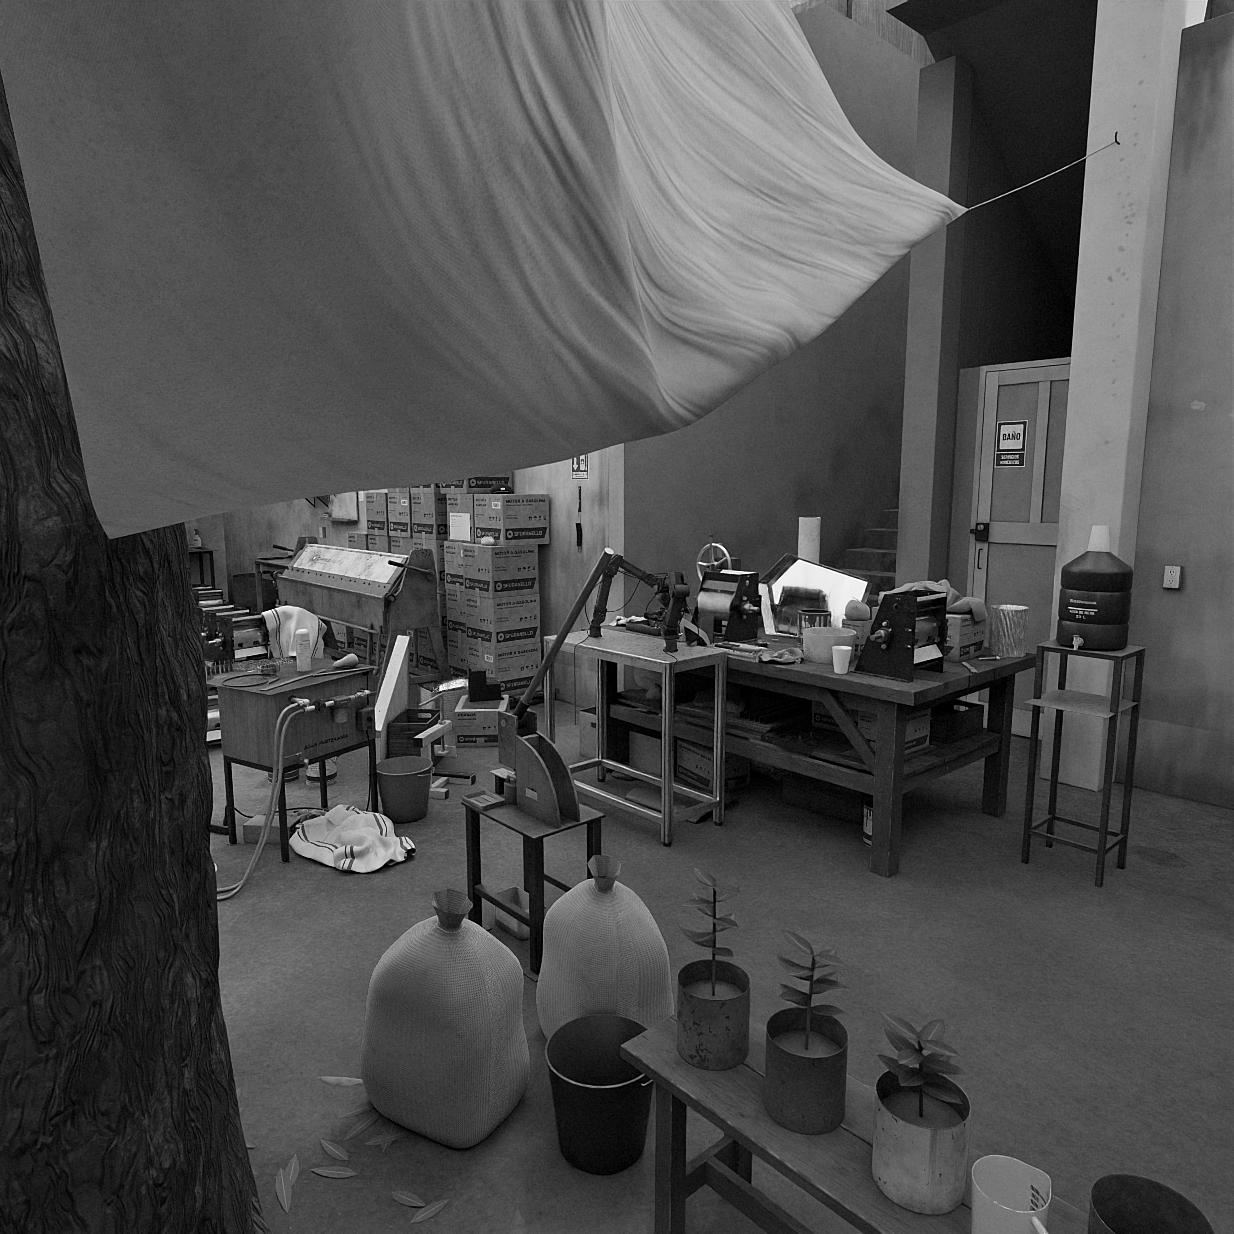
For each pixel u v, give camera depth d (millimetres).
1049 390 5492
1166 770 4760
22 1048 1044
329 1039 2664
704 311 1629
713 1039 1853
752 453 7156
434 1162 2181
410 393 981
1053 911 3464
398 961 2230
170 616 1361
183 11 510
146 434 882
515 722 3124
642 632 4928
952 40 5510
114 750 1165
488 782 4964
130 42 517
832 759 4020
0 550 1021
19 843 1034
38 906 1069
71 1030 1084
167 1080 1252
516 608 6538
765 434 7239
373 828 4180
